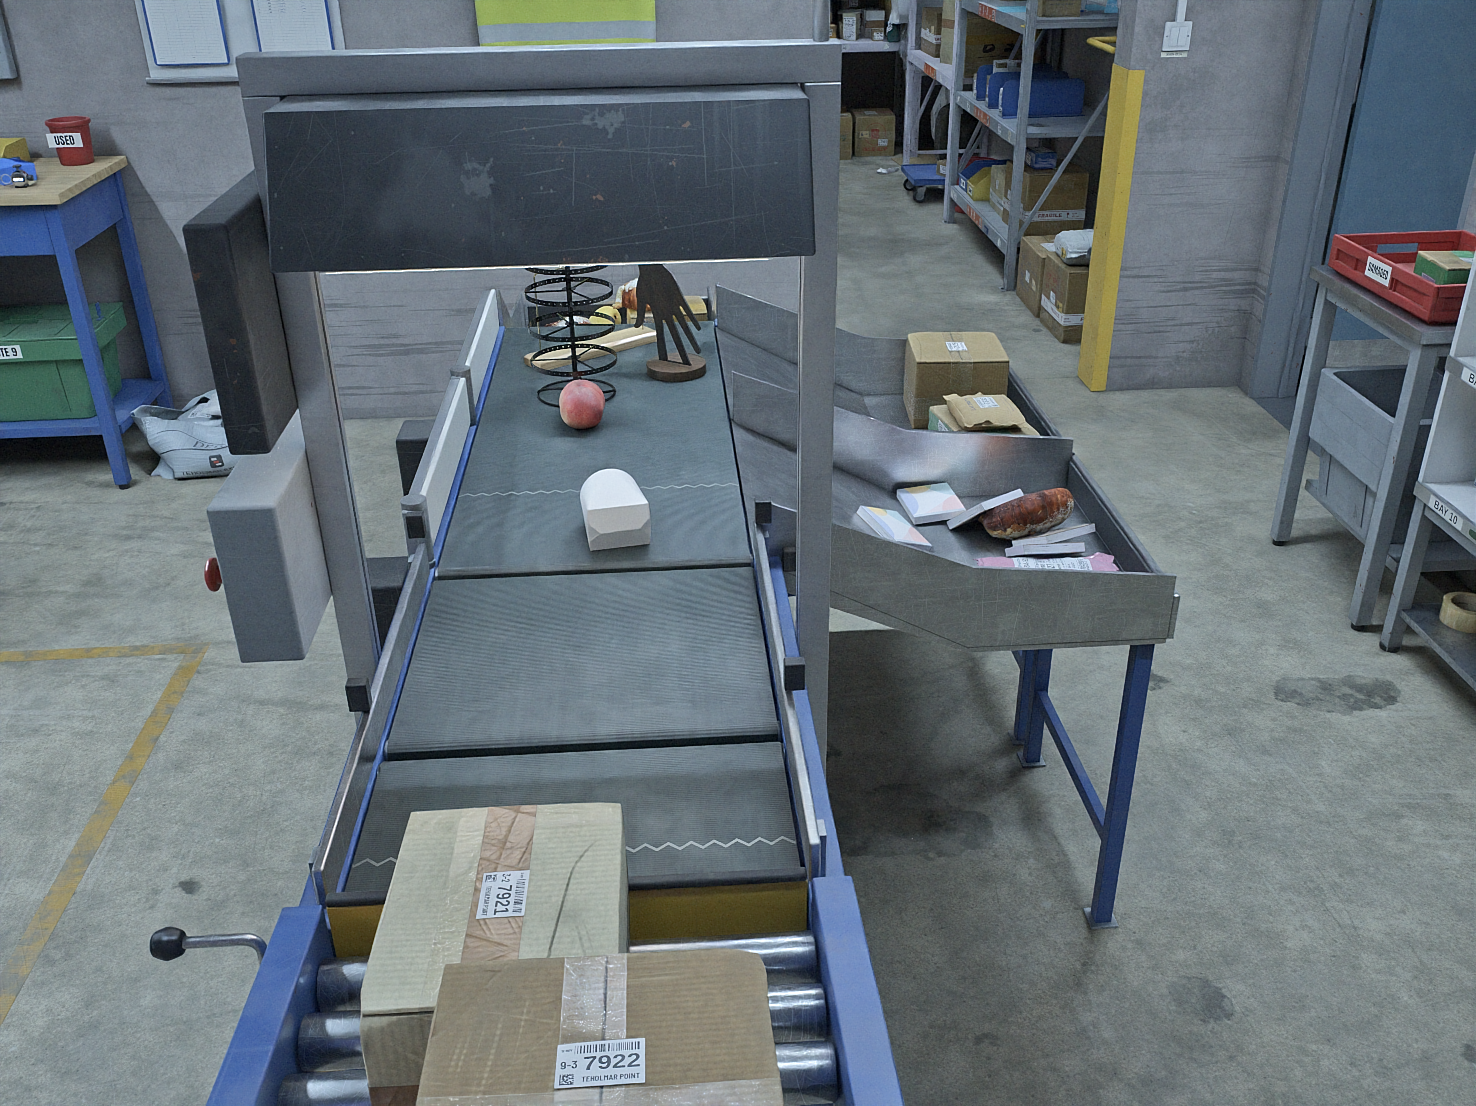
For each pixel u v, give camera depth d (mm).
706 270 4453
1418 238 3283
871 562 1974
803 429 1585
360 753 1427
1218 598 3416
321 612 1597
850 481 2466
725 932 1293
